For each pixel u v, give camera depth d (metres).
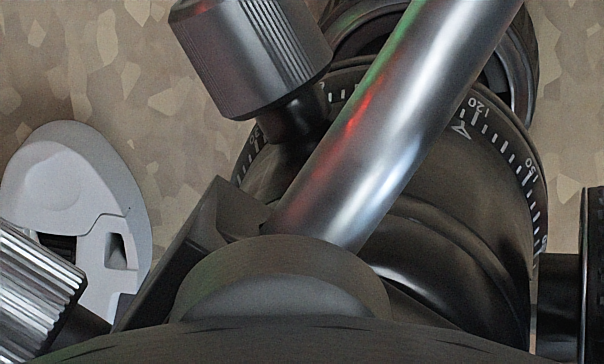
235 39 0.192
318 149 0.144
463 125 0.204
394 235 0.171
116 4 0.291
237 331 0.065
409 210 0.175
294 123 0.198
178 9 0.195
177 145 0.299
